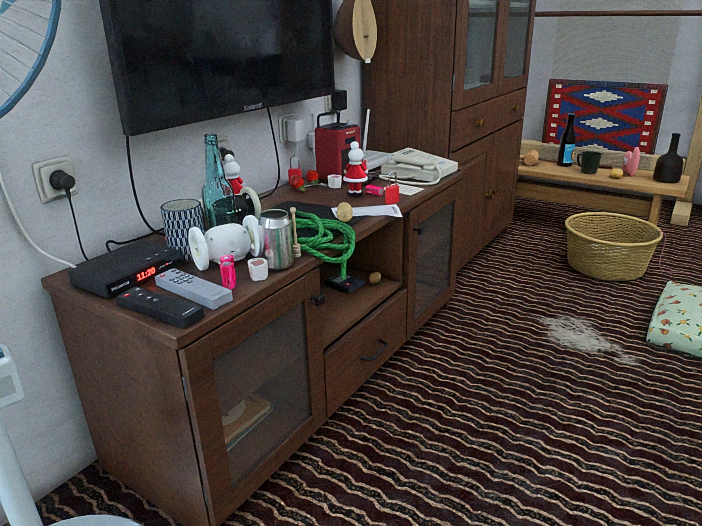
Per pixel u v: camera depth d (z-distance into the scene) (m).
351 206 1.443
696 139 2.720
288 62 1.429
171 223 1.090
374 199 1.495
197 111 1.211
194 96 1.195
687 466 1.254
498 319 1.891
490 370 1.619
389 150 1.953
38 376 1.138
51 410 1.181
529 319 1.887
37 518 0.878
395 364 1.658
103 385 1.104
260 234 1.054
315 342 1.213
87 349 1.085
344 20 1.641
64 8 1.020
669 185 2.316
